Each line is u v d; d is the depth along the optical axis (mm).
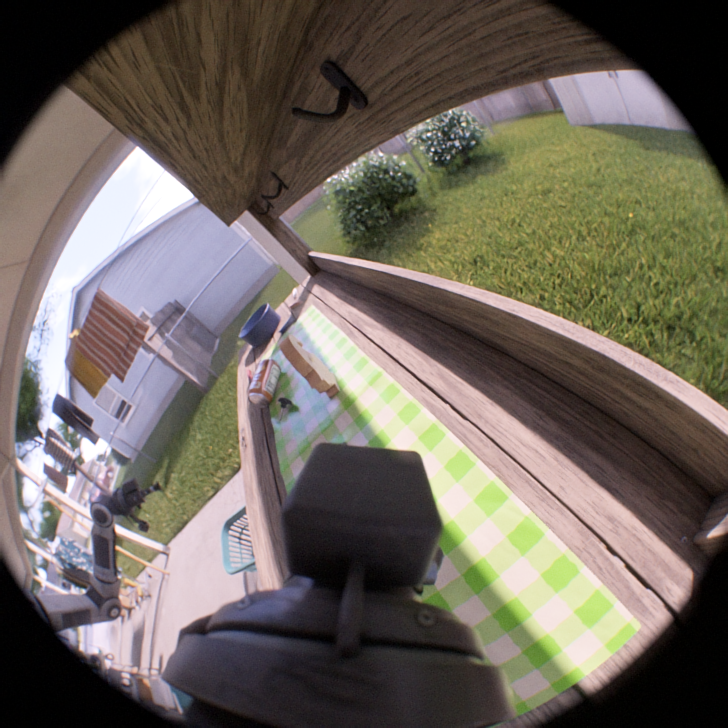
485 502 231
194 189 256
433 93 97
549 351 230
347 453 69
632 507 122
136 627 1442
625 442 161
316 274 1092
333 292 833
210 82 85
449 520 242
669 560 59
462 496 251
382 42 74
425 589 202
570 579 124
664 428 113
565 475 192
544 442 228
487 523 215
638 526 106
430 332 445
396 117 137
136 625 1472
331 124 191
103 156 683
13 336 702
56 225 691
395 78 100
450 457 290
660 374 108
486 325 318
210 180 278
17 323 705
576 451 197
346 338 603
